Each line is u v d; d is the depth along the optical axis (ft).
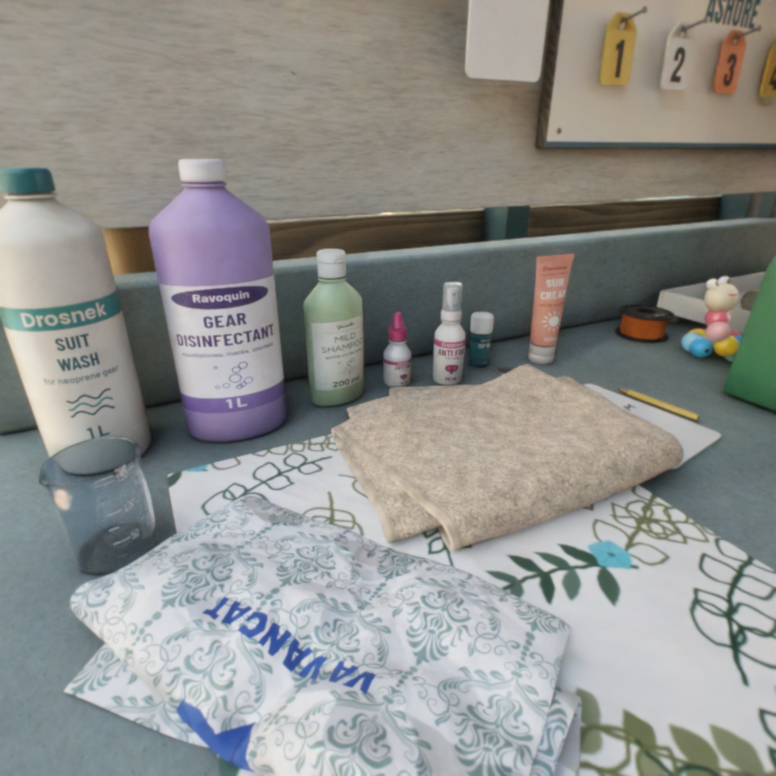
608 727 0.787
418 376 2.048
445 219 2.910
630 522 1.235
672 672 0.878
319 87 1.658
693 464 1.468
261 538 1.106
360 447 1.415
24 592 1.045
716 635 0.944
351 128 1.754
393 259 1.994
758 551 1.148
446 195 2.018
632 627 0.961
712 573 1.084
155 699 0.836
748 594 1.028
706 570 1.093
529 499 1.156
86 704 0.832
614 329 2.586
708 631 0.951
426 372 2.085
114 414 1.386
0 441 1.592
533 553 1.140
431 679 0.800
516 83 1.964
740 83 2.412
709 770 0.730
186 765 0.749
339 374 1.748
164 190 1.576
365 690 0.759
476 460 1.286
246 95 1.574
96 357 1.306
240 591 0.949
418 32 1.728
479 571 1.084
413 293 2.091
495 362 2.183
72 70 1.369
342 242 2.688
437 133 1.900
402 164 1.887
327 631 0.904
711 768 0.732
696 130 2.404
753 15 2.282
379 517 1.154
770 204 3.086
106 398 1.356
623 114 2.175
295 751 0.690
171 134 1.527
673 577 1.075
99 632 0.898
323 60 1.632
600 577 1.075
